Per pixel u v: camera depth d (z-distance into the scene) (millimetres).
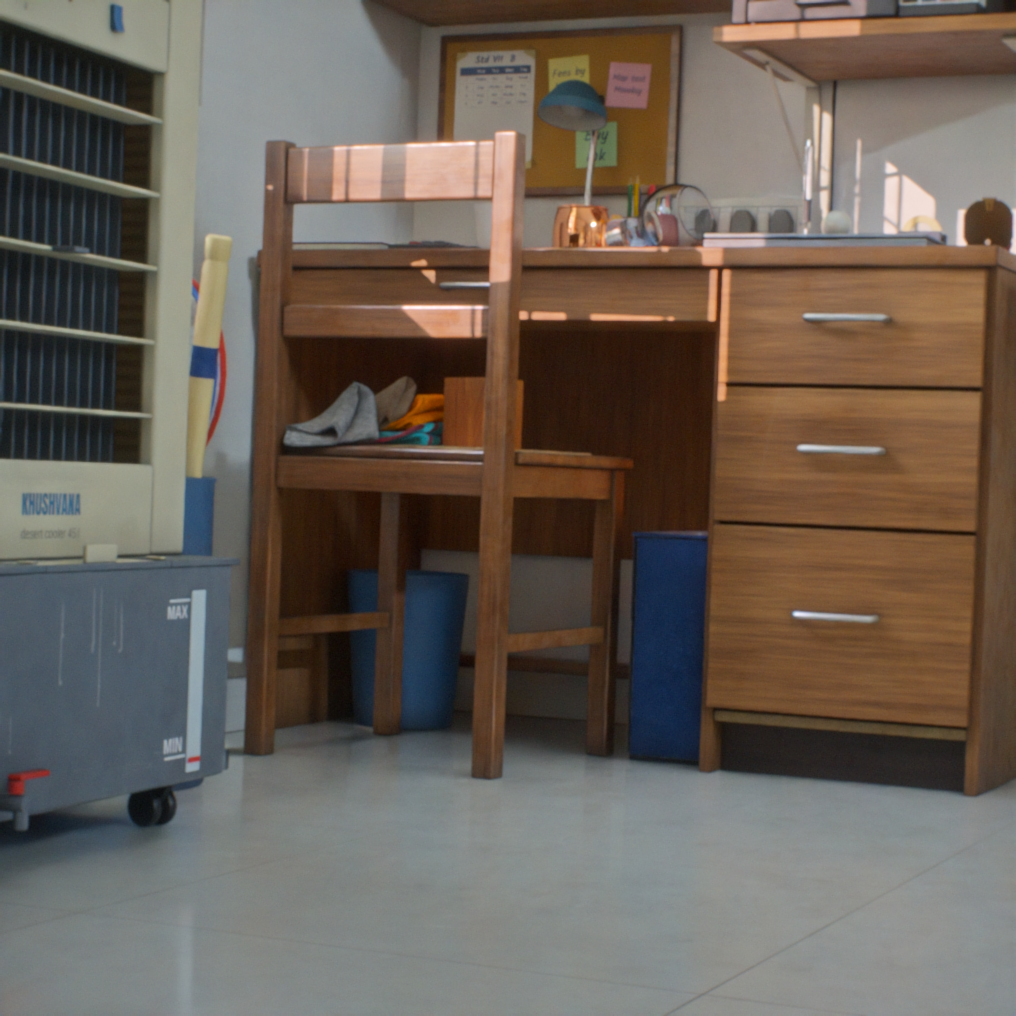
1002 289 3239
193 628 2594
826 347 3289
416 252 3538
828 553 3286
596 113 3926
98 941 2023
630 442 3995
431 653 3787
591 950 2064
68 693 2362
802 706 3301
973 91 3778
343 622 3569
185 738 2591
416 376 4127
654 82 3986
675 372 3962
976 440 3202
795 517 3306
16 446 2500
